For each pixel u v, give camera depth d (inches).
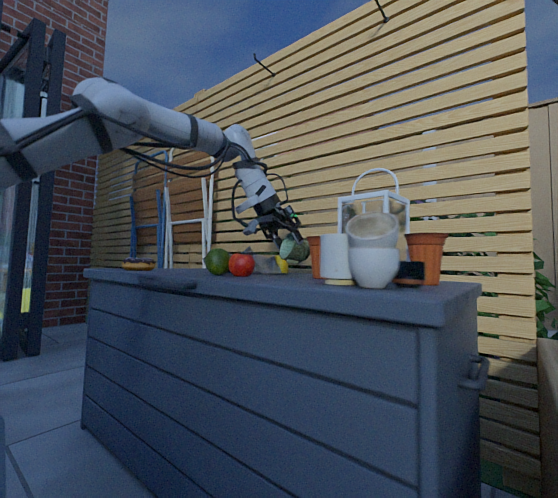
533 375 30.16
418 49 39.57
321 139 48.11
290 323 19.57
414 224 38.31
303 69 51.48
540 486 29.86
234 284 22.03
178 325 27.45
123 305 34.60
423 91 38.79
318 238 28.79
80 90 18.72
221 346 23.82
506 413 31.27
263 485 20.01
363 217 20.75
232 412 22.31
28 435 38.21
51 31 98.54
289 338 19.53
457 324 19.68
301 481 18.22
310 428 18.09
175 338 27.60
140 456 29.94
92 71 108.06
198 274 32.18
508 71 33.32
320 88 48.99
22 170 16.19
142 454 29.74
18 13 91.94
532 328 30.46
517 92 33.23
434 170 37.25
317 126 48.84
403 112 40.17
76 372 59.41
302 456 18.30
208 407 24.04
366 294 15.77
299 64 52.12
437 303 13.58
